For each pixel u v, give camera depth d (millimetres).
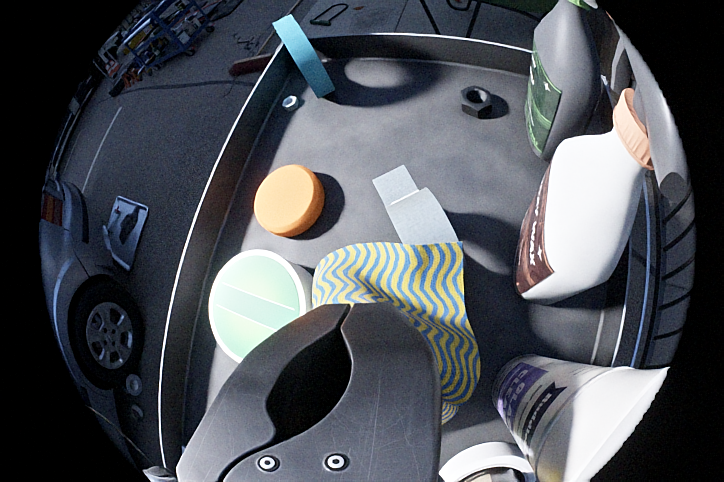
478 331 280
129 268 1491
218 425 66
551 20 164
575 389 98
